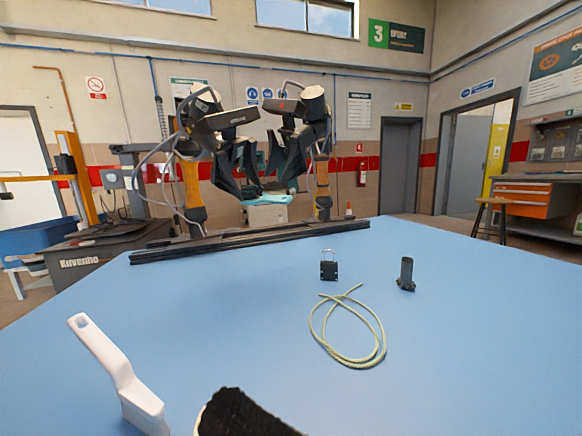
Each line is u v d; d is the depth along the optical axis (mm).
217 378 267
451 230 2947
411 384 246
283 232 805
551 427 199
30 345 343
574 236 1966
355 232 867
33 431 220
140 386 223
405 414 216
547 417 206
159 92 2535
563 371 250
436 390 237
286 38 2843
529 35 2386
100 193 2549
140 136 2563
